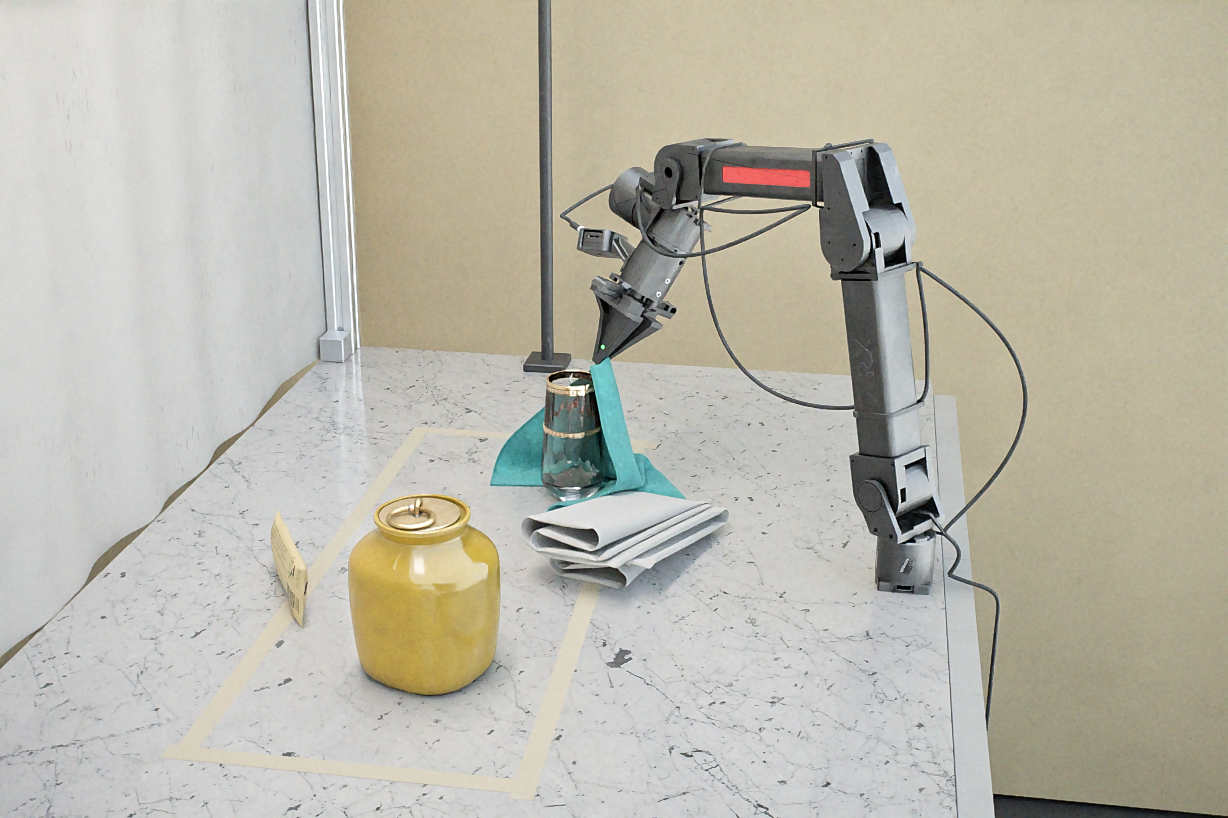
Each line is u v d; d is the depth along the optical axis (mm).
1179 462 2622
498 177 2635
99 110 1665
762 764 1385
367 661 1493
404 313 2744
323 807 1321
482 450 2045
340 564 1738
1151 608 2718
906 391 1652
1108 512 2670
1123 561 2696
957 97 2476
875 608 1654
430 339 2754
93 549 1732
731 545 1791
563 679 1515
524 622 1620
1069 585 2726
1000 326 2590
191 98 1896
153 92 1788
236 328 2060
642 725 1442
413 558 1443
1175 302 2533
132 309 1758
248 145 2067
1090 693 2790
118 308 1735
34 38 1530
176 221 1861
